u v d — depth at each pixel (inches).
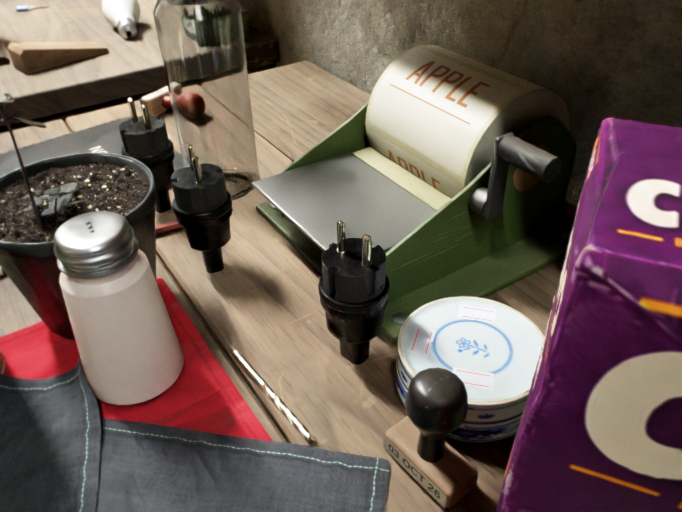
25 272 13.52
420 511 11.64
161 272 17.77
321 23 30.72
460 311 14.15
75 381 13.96
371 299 13.06
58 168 15.97
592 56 18.40
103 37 36.10
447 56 17.87
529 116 16.11
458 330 13.67
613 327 4.37
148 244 14.98
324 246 15.36
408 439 12.12
